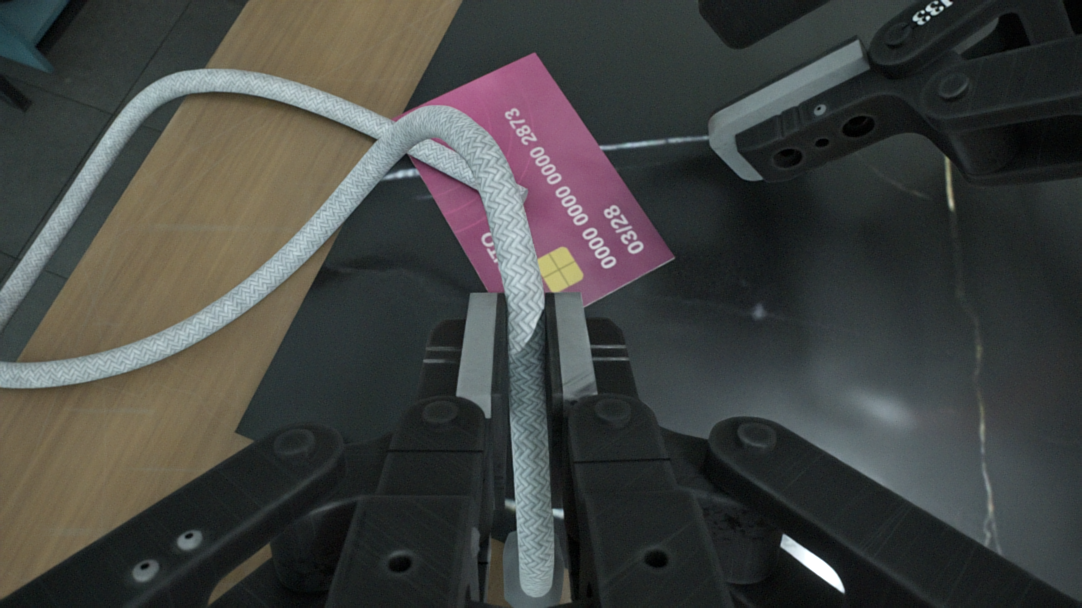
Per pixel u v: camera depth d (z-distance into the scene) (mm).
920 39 138
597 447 95
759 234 227
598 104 241
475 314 130
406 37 252
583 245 223
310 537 93
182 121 240
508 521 197
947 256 225
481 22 252
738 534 96
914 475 203
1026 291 221
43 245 260
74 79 1330
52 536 196
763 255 224
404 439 97
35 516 198
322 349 213
